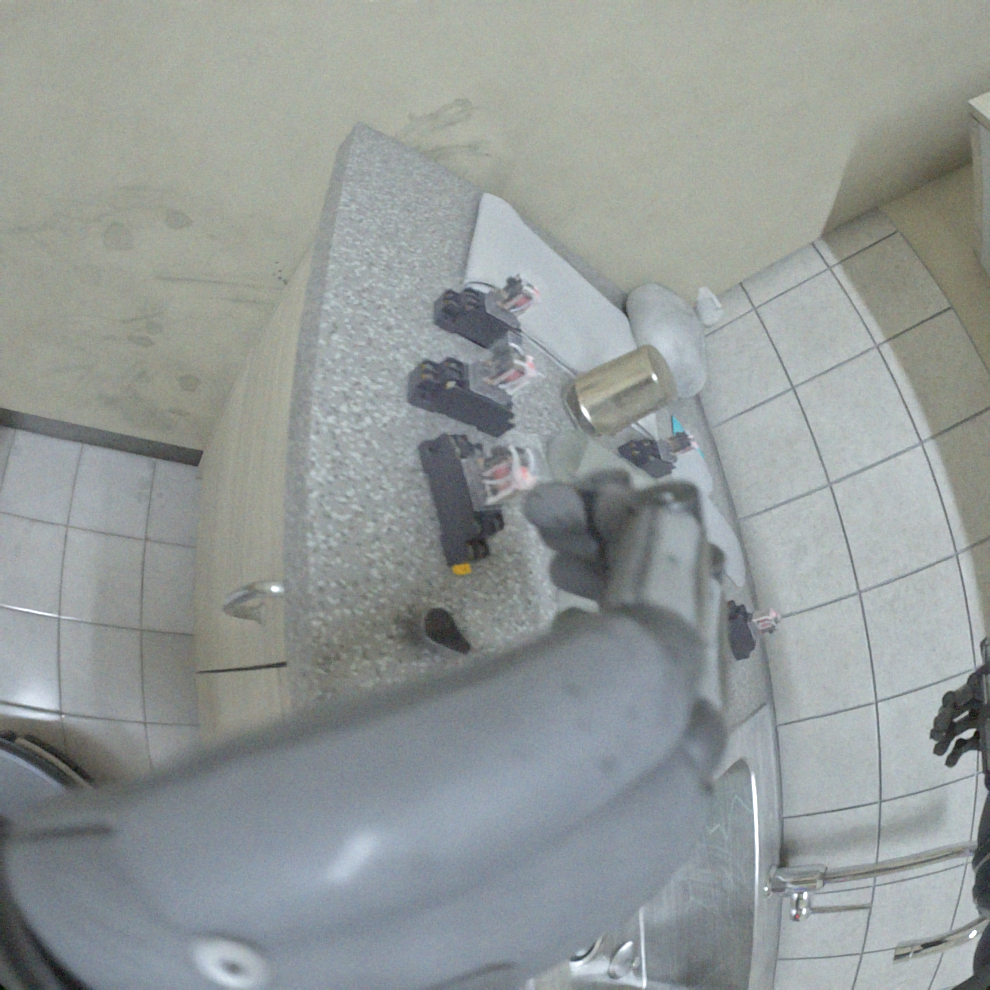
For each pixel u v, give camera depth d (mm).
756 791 418
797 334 576
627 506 82
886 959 208
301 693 189
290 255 521
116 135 271
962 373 376
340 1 231
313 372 238
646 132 409
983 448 351
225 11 199
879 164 386
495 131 406
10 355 474
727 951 339
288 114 337
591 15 271
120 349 578
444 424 288
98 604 712
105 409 703
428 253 345
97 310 488
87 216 345
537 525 109
